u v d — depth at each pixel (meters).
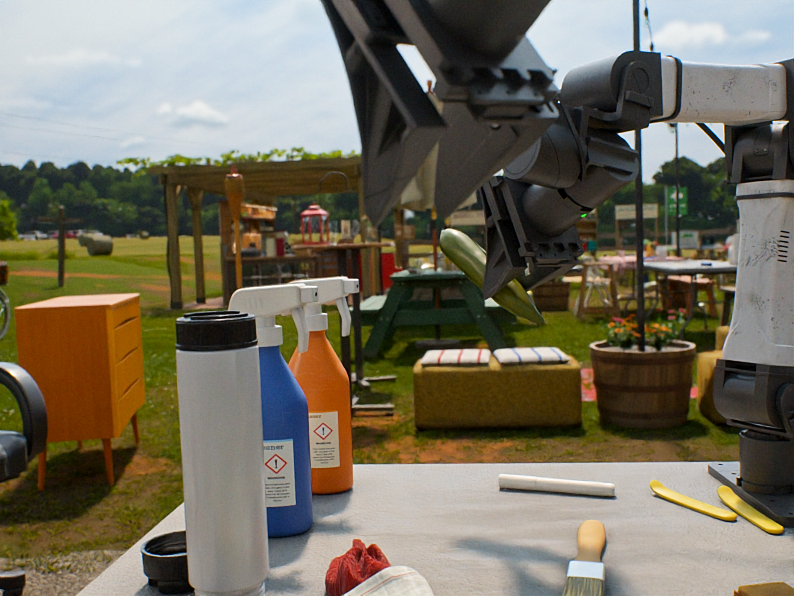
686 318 9.963
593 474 0.996
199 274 16.172
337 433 0.949
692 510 0.853
